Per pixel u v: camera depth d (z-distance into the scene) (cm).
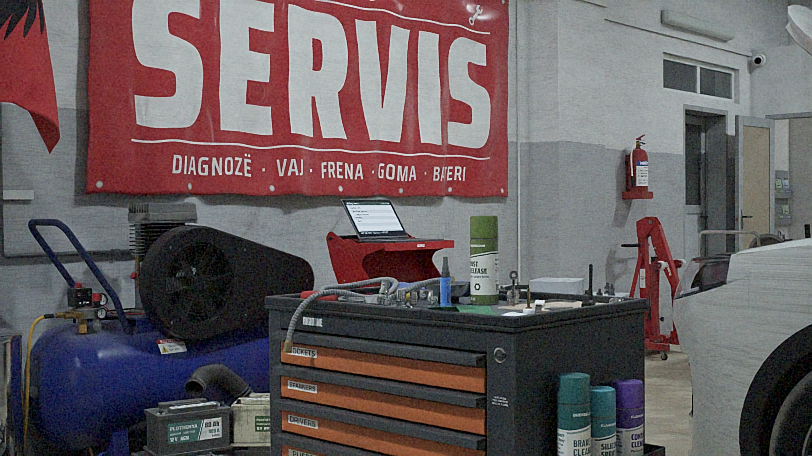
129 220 439.1
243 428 403.9
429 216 626.4
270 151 527.7
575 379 181.9
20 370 384.8
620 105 793.7
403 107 598.2
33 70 366.6
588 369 196.7
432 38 620.1
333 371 213.9
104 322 417.8
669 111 852.8
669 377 669.5
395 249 457.8
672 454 459.7
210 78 497.2
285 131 532.7
